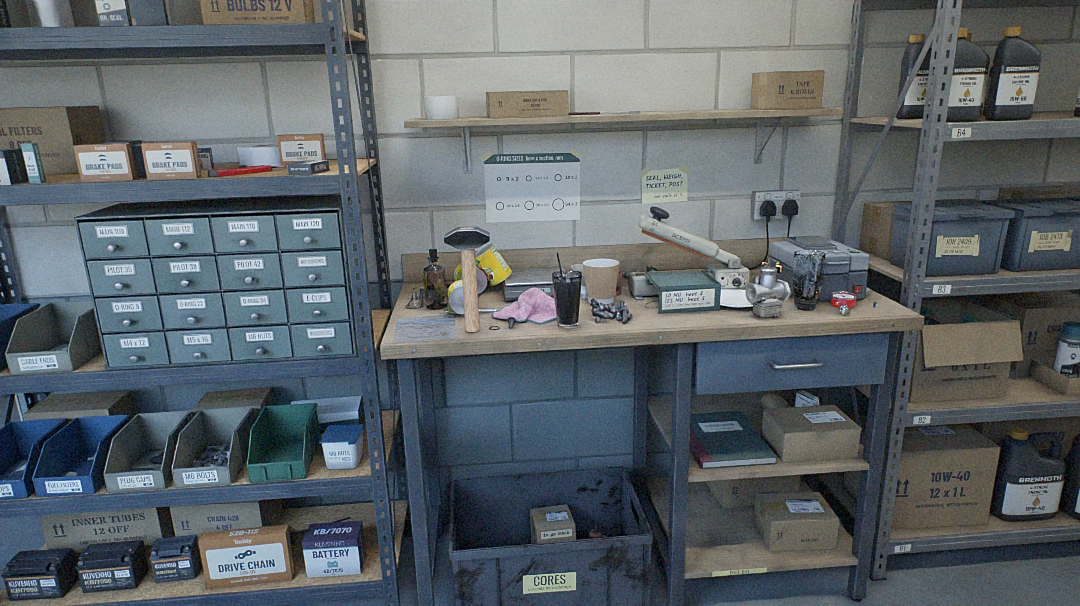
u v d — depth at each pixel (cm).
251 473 192.9
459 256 224.3
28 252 215.0
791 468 196.5
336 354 184.8
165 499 191.3
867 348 184.0
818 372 184.8
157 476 190.9
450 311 192.0
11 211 211.2
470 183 221.0
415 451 183.9
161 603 200.4
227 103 208.1
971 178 235.5
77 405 214.5
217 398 221.6
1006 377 211.7
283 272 177.9
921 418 205.4
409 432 182.2
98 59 201.7
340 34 162.2
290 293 179.0
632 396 247.4
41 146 187.3
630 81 216.6
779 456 201.5
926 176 184.5
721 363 181.5
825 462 199.2
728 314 186.1
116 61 202.6
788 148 226.9
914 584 218.0
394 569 203.7
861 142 228.5
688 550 212.7
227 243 174.0
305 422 215.2
